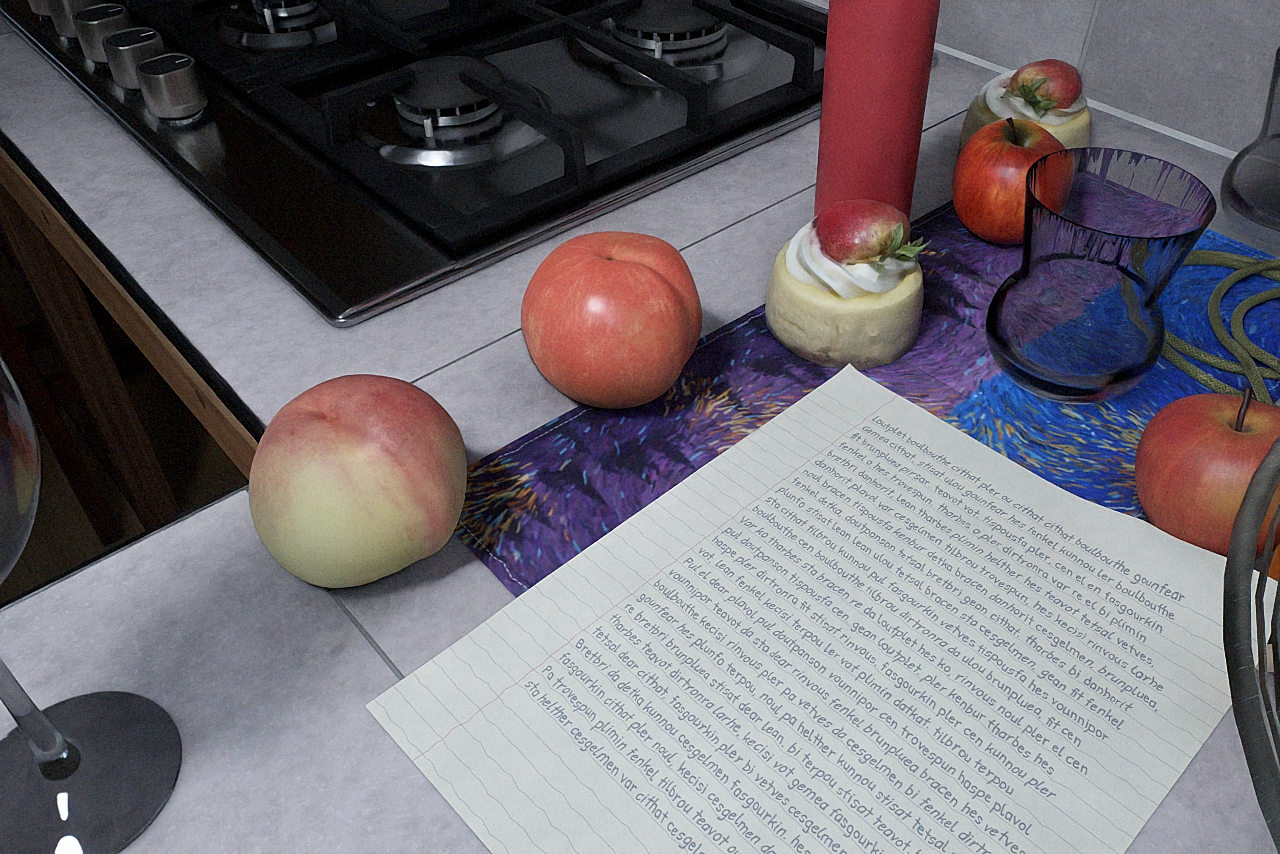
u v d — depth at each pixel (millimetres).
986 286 570
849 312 496
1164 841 338
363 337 541
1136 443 476
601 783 354
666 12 774
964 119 671
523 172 657
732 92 742
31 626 405
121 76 723
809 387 507
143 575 423
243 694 381
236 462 568
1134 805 347
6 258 2167
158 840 340
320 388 399
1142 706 375
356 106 657
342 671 389
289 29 809
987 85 656
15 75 785
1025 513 444
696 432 484
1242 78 654
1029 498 450
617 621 403
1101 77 723
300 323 550
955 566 422
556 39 814
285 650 396
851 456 470
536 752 363
